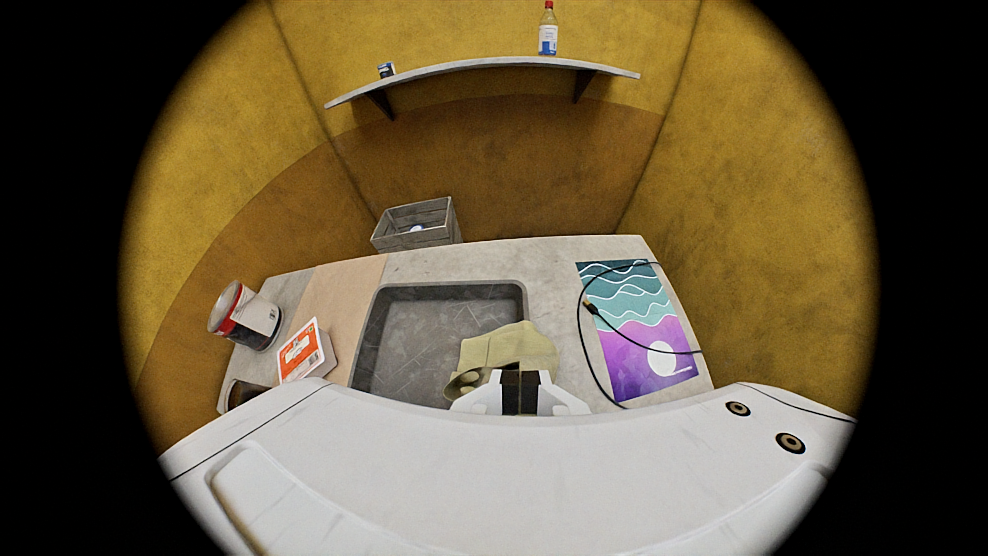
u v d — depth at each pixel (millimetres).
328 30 281
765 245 380
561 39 466
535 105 753
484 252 437
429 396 273
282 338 335
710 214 629
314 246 732
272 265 501
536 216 1418
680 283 897
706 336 708
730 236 541
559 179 1146
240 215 346
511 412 82
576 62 443
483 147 950
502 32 451
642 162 986
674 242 910
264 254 463
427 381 287
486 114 790
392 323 347
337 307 377
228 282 318
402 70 543
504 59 448
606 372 279
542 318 342
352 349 320
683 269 865
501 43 494
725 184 505
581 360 295
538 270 401
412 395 274
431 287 338
